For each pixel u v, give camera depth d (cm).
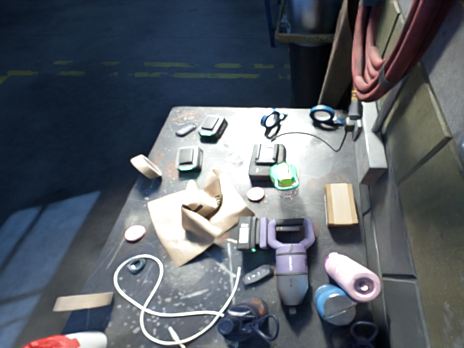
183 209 65.0
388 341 49.7
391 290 48.6
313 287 63.2
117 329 58.0
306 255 63.9
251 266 66.1
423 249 36.3
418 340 36.7
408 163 42.7
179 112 99.7
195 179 81.6
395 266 47.3
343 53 79.8
